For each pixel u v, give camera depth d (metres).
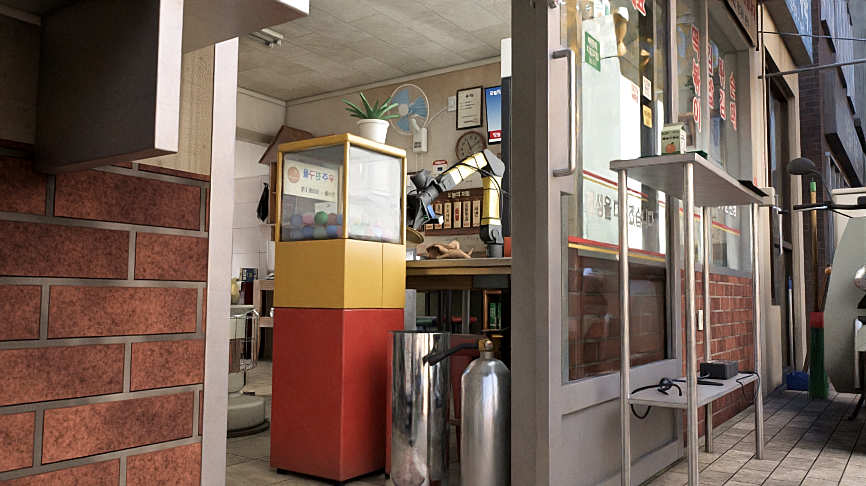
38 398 0.748
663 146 1.956
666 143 1.951
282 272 2.347
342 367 2.169
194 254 0.917
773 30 5.038
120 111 0.662
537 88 1.743
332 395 2.183
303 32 4.953
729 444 2.851
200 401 0.917
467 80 5.560
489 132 5.265
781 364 4.937
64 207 0.778
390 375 2.132
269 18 0.759
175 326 0.890
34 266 0.750
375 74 5.876
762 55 4.321
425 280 2.661
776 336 4.803
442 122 5.672
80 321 0.789
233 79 0.978
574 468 1.812
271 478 2.256
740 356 3.712
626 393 1.937
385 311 2.349
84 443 0.788
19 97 0.743
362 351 2.245
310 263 2.275
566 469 1.772
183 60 0.913
